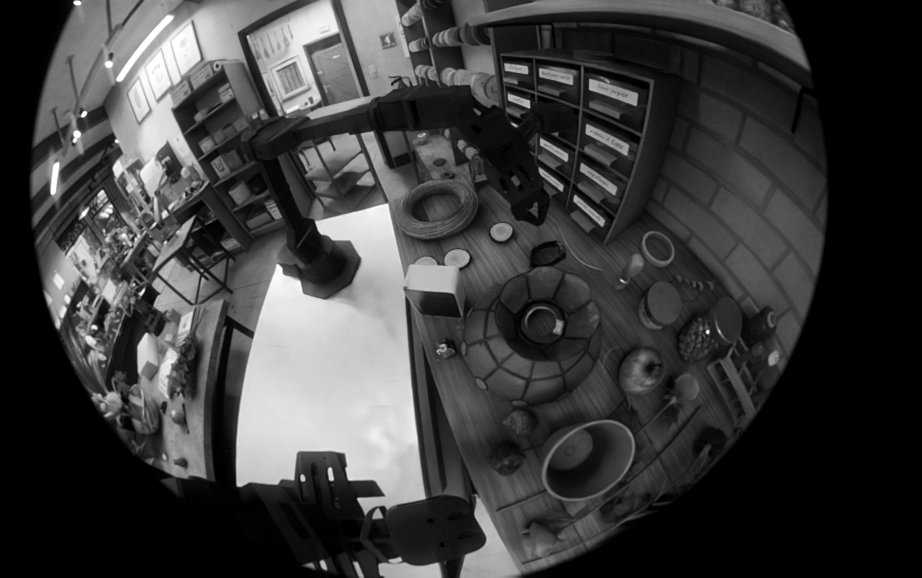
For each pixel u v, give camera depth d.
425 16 0.910
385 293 0.488
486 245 0.453
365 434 0.224
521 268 0.387
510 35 0.513
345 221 0.744
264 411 0.236
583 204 0.396
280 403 0.262
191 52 1.153
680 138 0.257
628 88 0.315
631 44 0.285
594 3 0.148
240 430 0.171
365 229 0.689
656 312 0.187
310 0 1.435
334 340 0.401
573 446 0.111
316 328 0.429
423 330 0.334
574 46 0.447
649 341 0.183
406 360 0.349
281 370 0.333
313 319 0.451
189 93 1.144
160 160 1.322
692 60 0.164
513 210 0.273
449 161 1.511
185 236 1.163
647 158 0.248
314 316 0.458
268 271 1.677
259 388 0.284
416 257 0.470
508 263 0.404
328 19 3.468
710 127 0.176
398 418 0.252
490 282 0.382
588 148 0.317
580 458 0.090
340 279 0.534
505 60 0.498
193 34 1.056
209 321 0.596
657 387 0.116
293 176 2.210
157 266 0.889
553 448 0.093
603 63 0.261
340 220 0.755
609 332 0.232
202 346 0.479
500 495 0.080
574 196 0.419
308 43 3.602
